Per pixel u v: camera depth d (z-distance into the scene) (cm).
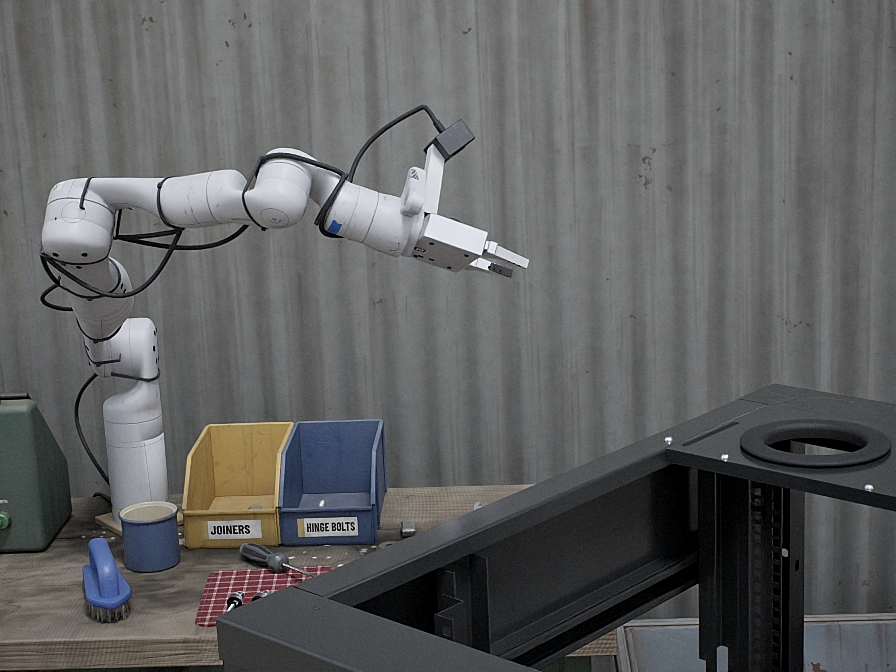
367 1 288.9
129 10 289.8
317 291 300.5
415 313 302.1
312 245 298.4
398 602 153.9
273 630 134.3
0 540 257.7
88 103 293.6
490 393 304.1
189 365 304.6
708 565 186.8
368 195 212.3
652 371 301.8
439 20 289.2
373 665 127.0
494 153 294.9
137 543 247.3
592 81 290.3
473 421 306.0
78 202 220.5
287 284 301.5
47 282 302.9
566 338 300.8
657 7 287.4
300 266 300.2
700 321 299.9
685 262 296.9
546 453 307.6
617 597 177.0
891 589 310.2
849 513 307.2
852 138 291.2
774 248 295.6
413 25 289.5
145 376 259.4
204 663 225.6
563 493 164.2
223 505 275.4
